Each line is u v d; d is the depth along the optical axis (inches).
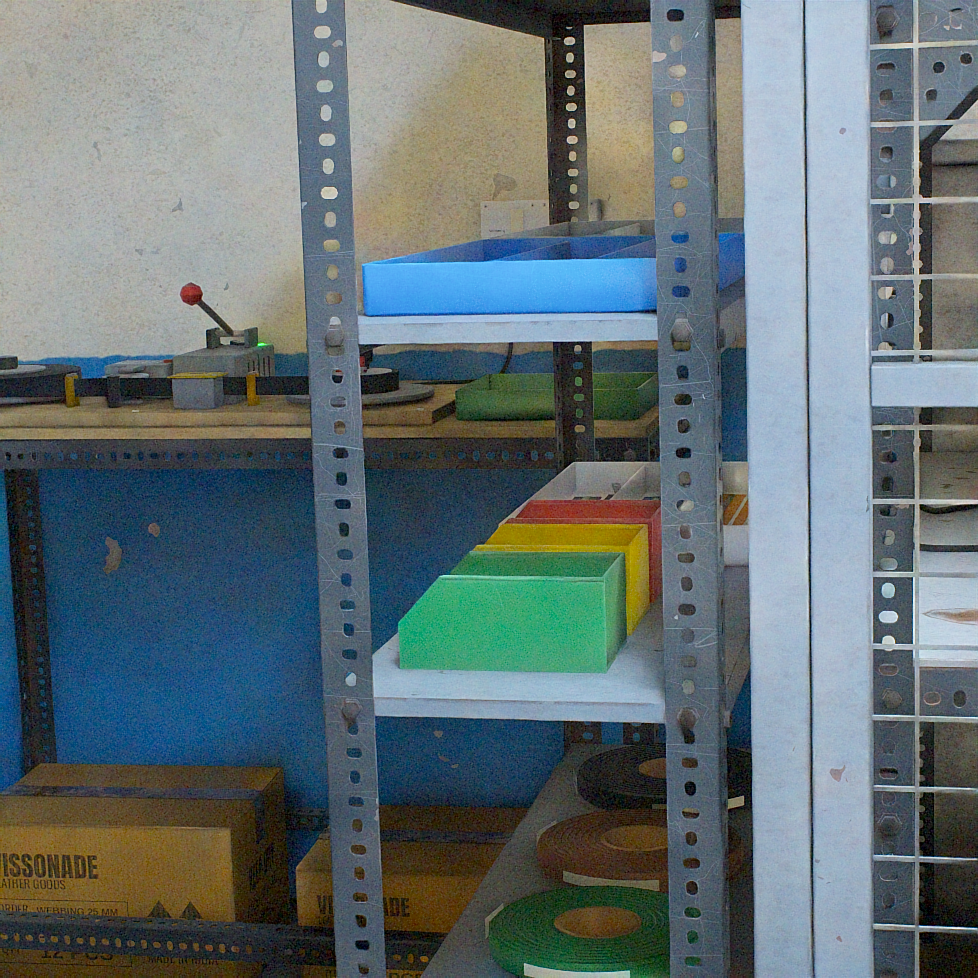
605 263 61.37
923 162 95.02
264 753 135.67
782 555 55.84
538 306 62.00
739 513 90.46
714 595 59.63
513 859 85.83
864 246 54.10
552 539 73.41
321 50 59.57
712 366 58.62
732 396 125.46
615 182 124.93
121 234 132.14
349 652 133.30
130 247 132.15
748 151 54.35
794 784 56.76
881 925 57.68
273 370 117.71
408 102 126.85
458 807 126.77
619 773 93.75
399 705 62.29
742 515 89.91
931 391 54.59
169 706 136.59
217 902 118.95
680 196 58.04
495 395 107.10
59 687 138.08
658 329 58.76
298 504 132.46
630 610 69.07
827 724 56.30
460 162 126.75
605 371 126.87
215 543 134.09
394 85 126.87
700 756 60.47
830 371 54.79
